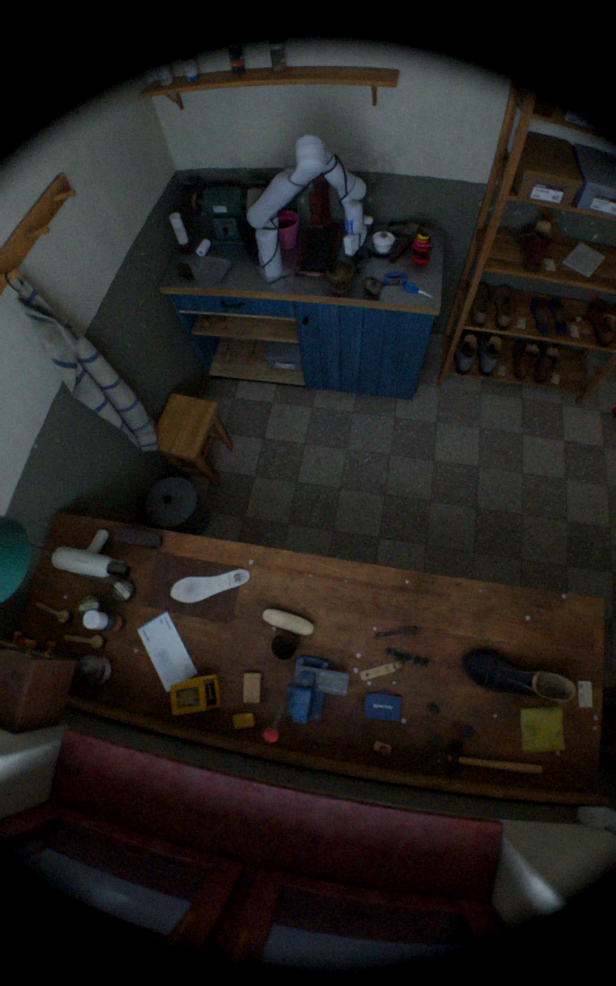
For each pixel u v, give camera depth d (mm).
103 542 1327
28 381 1214
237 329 2168
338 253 1831
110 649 1254
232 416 2496
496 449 2325
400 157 1583
